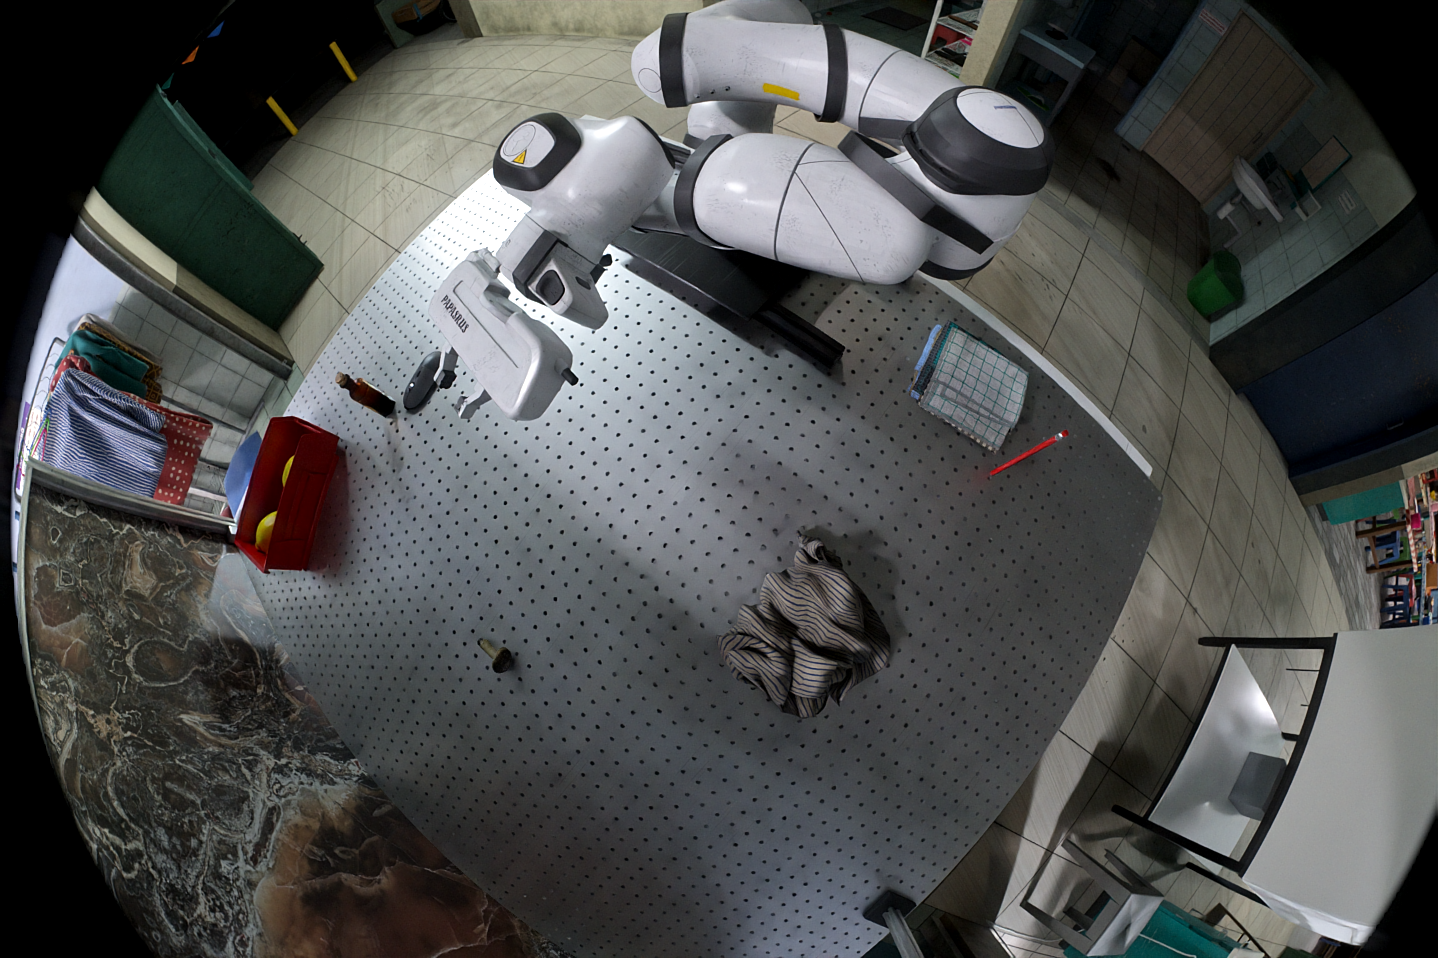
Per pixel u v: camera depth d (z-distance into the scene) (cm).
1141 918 77.8
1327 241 56.6
